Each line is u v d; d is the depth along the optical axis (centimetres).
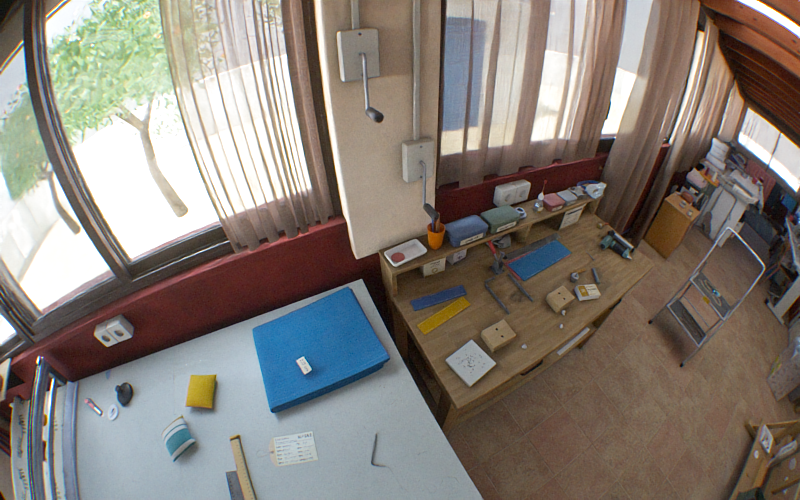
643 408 131.9
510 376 78.7
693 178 209.3
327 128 71.5
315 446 58.9
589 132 106.8
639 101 101.8
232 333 80.8
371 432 62.5
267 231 71.3
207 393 62.1
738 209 205.4
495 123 87.0
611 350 165.5
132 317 66.8
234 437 56.8
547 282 104.6
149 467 43.6
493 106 82.1
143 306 67.6
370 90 61.9
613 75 90.1
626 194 158.8
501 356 83.7
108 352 66.1
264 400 66.3
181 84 40.2
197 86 40.7
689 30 79.5
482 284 104.4
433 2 51.7
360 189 79.4
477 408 122.7
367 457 57.9
